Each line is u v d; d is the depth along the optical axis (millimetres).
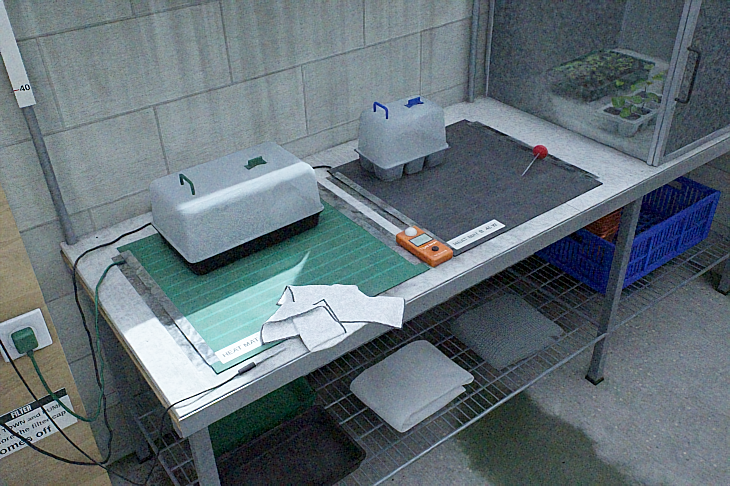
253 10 1852
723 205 2849
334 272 1660
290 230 1766
